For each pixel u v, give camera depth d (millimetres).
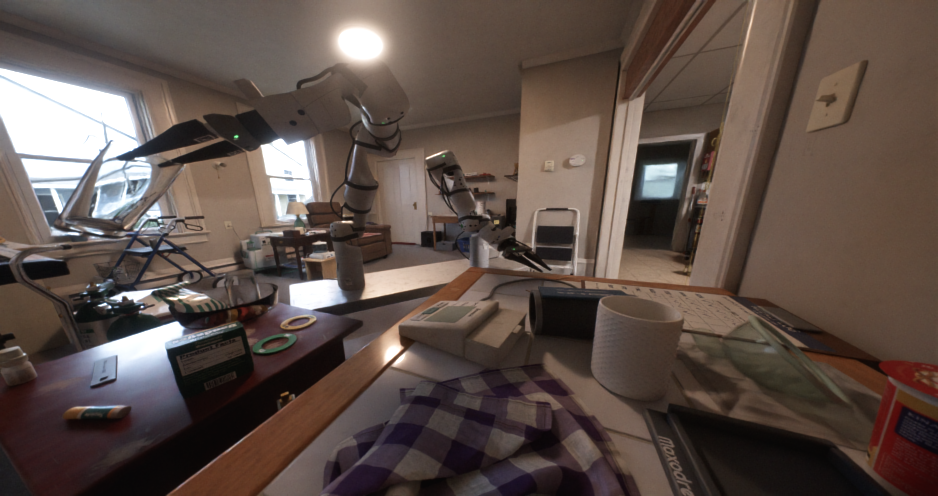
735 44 2011
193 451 355
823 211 423
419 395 264
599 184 2408
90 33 1902
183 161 357
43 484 247
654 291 563
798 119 482
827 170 422
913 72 326
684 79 2588
